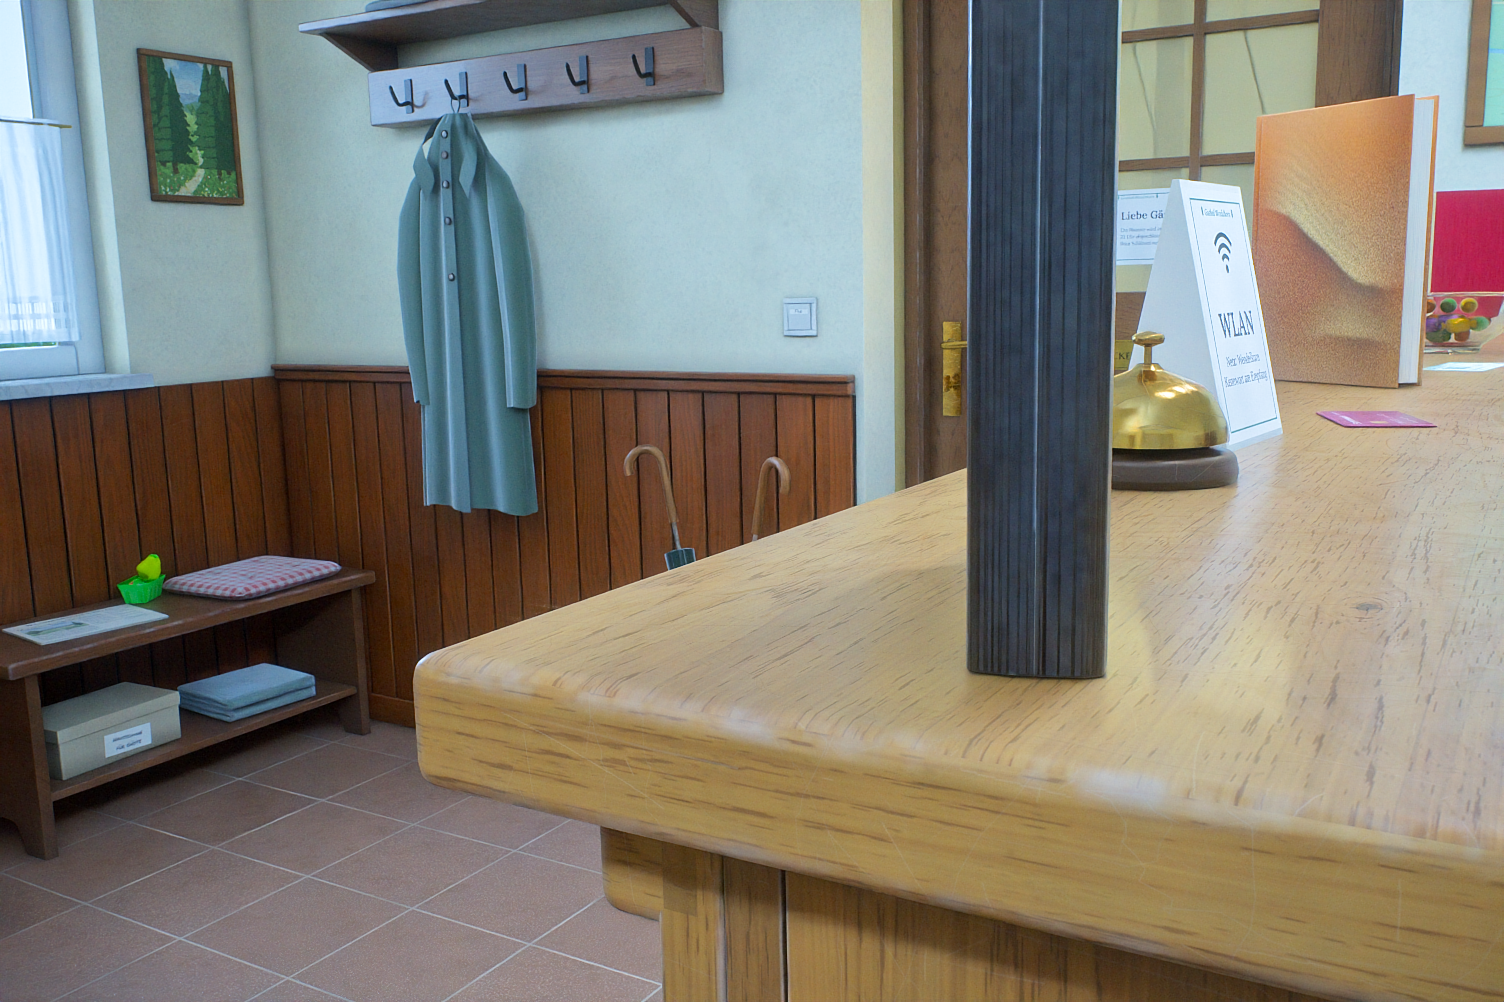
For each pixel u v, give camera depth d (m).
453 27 3.108
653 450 2.924
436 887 2.687
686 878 0.354
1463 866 0.236
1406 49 2.200
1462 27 2.154
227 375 3.608
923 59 2.842
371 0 3.350
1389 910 0.243
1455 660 0.341
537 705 0.345
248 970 2.375
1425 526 0.516
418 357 3.251
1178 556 0.472
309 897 2.655
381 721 3.724
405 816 3.051
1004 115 0.312
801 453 2.892
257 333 3.682
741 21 2.823
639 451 2.929
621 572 3.201
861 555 0.486
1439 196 2.005
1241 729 0.293
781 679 0.337
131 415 3.353
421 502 3.510
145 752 3.105
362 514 3.633
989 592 0.333
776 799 0.310
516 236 3.050
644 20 2.947
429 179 3.136
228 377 3.611
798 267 2.845
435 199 3.153
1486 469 0.656
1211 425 0.621
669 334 3.043
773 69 2.802
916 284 2.927
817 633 0.380
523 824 2.991
